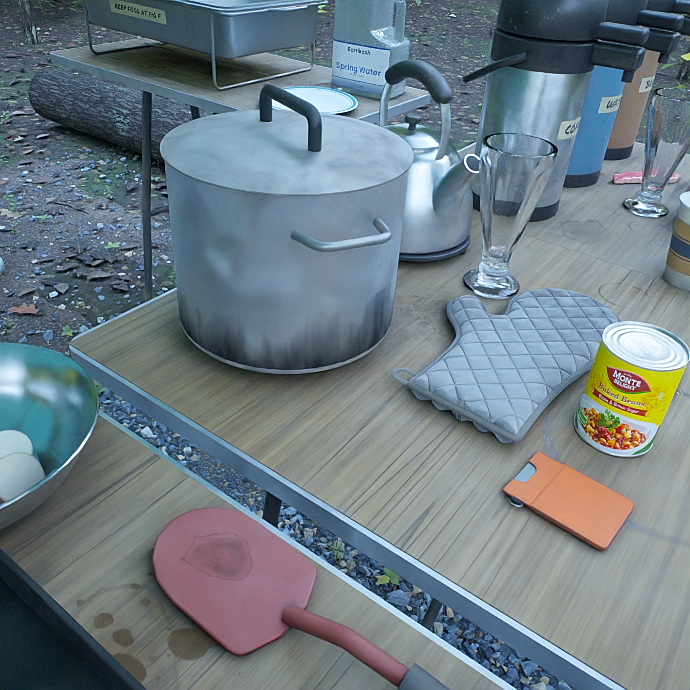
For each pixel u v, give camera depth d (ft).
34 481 1.725
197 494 1.810
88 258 7.819
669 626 1.565
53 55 5.815
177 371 2.248
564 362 2.275
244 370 2.274
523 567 1.678
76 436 1.817
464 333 2.409
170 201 2.057
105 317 6.857
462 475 1.928
